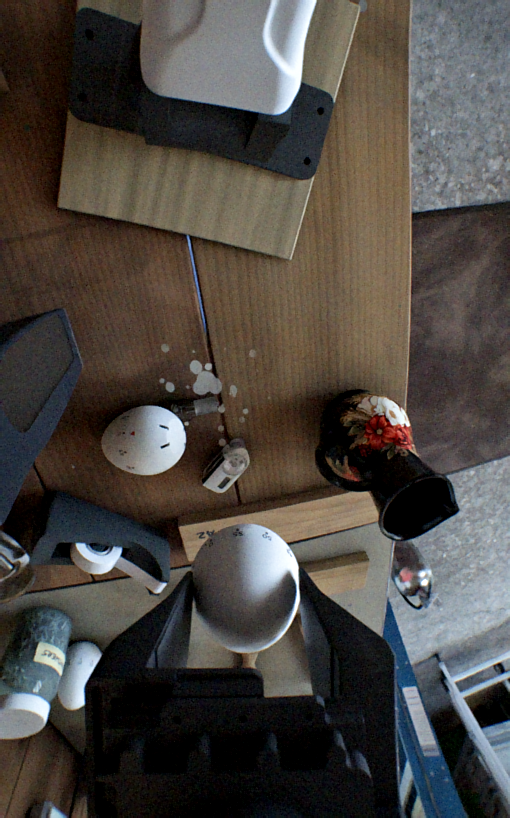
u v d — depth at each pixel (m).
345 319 0.378
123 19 0.244
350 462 0.352
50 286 0.323
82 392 0.369
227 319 0.360
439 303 1.408
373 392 0.419
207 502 0.450
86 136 0.271
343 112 0.298
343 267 0.355
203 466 0.427
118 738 0.101
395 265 0.362
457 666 2.852
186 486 0.435
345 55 0.272
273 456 0.435
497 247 1.345
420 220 1.263
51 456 0.393
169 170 0.291
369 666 0.118
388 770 0.116
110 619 0.521
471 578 2.288
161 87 0.139
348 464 0.355
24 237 0.302
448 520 1.977
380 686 0.118
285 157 0.291
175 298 0.345
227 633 0.167
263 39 0.110
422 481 0.331
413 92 1.090
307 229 0.336
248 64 0.122
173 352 0.366
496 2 1.021
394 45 0.281
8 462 0.143
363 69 0.286
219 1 0.097
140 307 0.343
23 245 0.305
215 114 0.164
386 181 0.327
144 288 0.337
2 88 0.249
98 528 0.399
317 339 0.383
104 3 0.239
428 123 1.135
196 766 0.095
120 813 0.095
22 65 0.253
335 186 0.323
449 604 2.382
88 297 0.332
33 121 0.268
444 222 1.277
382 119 0.304
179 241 0.325
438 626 2.492
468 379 1.583
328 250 0.347
